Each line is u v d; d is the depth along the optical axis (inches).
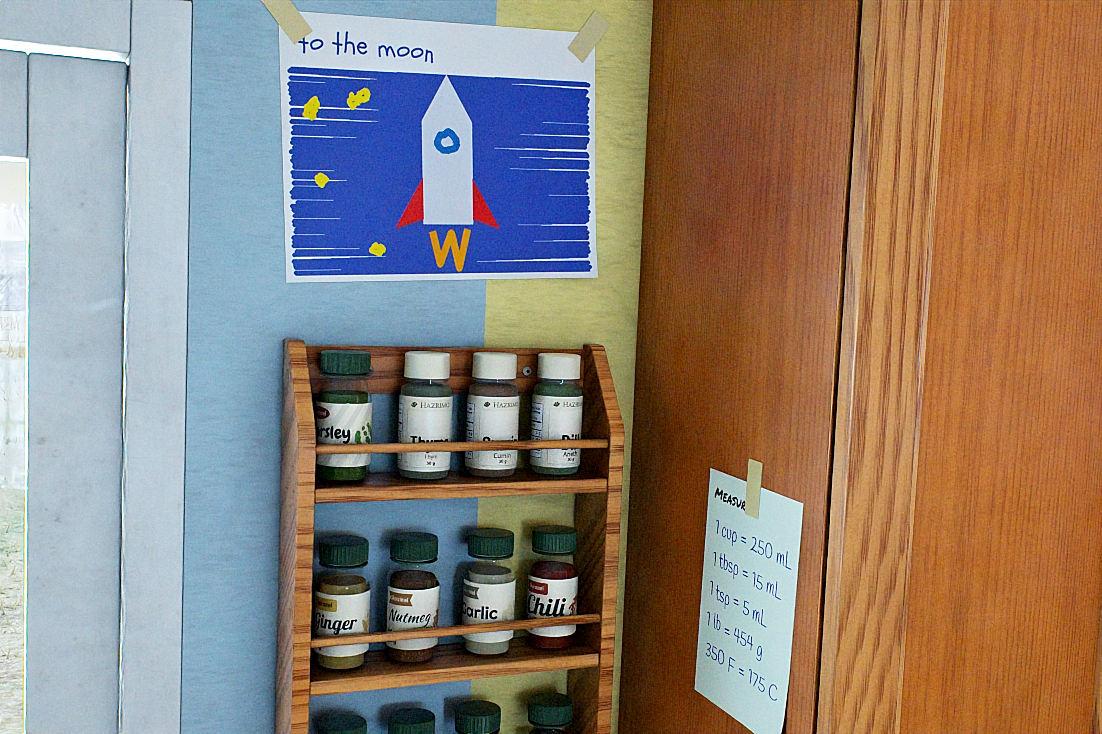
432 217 40.35
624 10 42.52
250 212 37.94
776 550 35.72
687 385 40.57
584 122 42.28
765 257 36.36
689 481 40.42
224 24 37.09
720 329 38.68
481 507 42.10
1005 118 34.32
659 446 42.33
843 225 32.94
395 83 39.41
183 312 37.40
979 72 33.78
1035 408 35.84
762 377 36.48
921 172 32.82
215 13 36.95
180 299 37.33
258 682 39.47
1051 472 36.35
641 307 43.60
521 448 39.79
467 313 41.21
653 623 42.67
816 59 34.08
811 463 34.20
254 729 39.56
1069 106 35.25
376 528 40.61
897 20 32.02
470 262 41.05
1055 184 35.32
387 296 40.00
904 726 34.94
